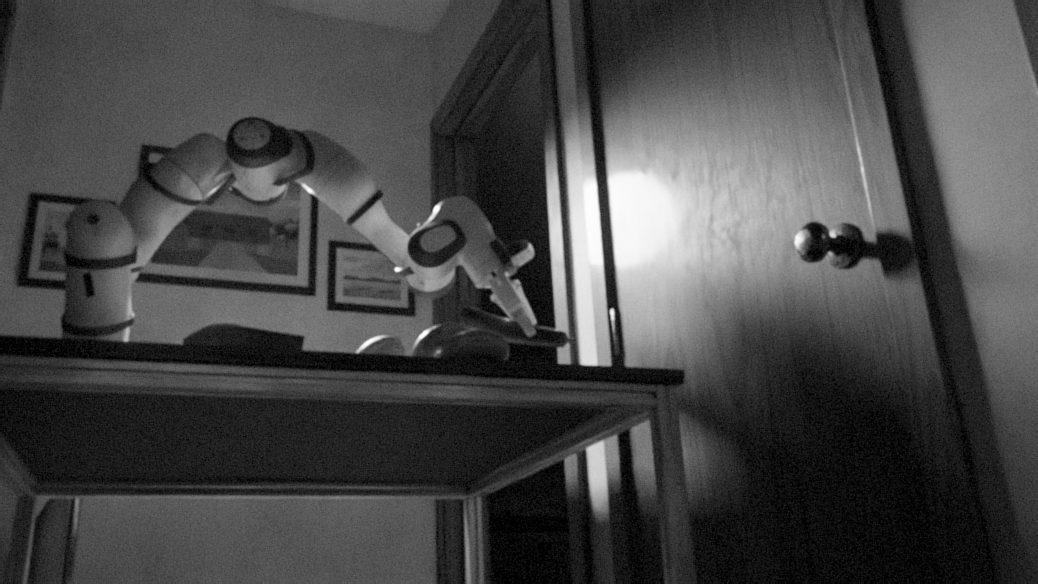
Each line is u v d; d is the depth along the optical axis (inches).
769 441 51.73
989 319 38.83
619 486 66.05
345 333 109.27
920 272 41.77
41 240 100.16
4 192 100.98
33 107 105.25
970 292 39.86
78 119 106.62
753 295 54.29
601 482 70.02
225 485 80.40
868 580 43.89
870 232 45.79
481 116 117.51
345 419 59.36
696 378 59.16
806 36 51.81
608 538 68.22
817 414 48.23
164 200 68.82
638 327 66.79
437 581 103.01
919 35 43.88
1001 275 38.47
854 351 46.11
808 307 49.64
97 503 93.91
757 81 55.80
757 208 54.68
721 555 54.99
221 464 72.74
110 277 65.29
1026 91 38.12
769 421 51.88
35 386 44.02
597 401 52.27
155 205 68.75
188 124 111.17
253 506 99.11
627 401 52.88
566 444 65.68
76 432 59.70
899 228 43.16
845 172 47.86
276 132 70.14
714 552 55.68
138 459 69.33
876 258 45.26
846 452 46.01
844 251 47.01
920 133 43.31
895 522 42.65
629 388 53.20
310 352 47.54
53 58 108.02
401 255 74.48
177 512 96.26
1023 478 36.69
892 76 45.30
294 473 78.17
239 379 46.65
